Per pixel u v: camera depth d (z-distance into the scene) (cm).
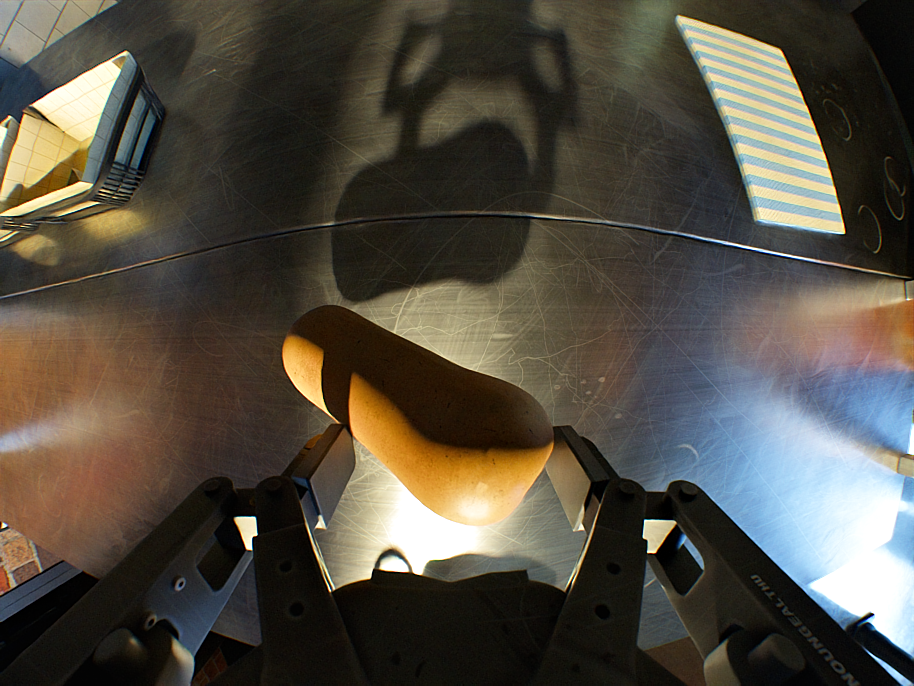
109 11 19.3
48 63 19.6
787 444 16.8
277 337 17.7
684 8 17.6
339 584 17.4
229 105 18.2
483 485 7.4
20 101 19.6
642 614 16.8
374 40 18.0
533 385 17.4
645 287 17.3
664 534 5.1
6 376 18.6
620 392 17.3
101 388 18.0
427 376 9.8
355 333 11.3
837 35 17.1
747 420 16.9
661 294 17.3
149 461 17.8
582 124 17.5
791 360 16.9
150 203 18.2
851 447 16.5
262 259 17.8
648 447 17.1
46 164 15.7
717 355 17.1
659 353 17.2
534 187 17.5
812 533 16.4
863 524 16.1
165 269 18.0
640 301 17.3
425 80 17.8
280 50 18.2
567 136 17.5
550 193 17.5
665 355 17.2
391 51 17.9
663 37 17.5
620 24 17.6
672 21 17.6
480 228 17.5
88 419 18.1
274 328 17.7
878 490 16.2
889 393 16.4
